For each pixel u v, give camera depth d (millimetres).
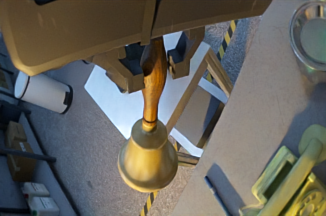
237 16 151
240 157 448
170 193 1433
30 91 1923
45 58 118
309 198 298
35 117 2764
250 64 482
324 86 378
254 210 346
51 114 2513
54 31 111
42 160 2165
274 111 429
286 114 414
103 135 1908
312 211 305
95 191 1810
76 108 2232
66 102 2250
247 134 451
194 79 685
